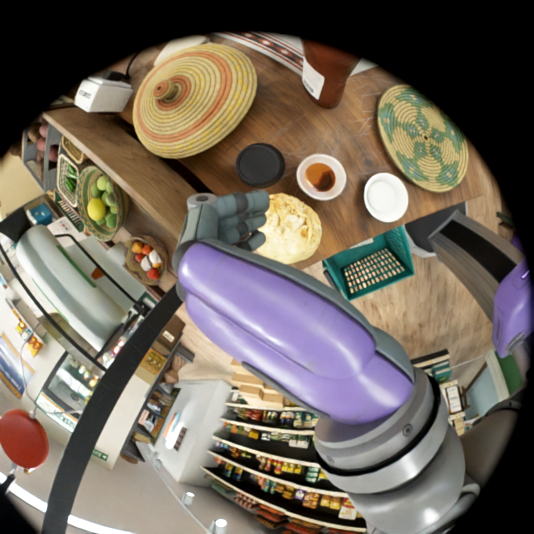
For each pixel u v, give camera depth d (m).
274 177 0.152
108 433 1.488
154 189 0.208
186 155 0.167
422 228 0.432
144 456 2.586
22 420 0.150
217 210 0.064
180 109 0.090
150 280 0.493
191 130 0.123
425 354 1.213
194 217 0.056
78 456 0.087
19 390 0.709
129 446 1.968
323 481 1.470
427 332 1.033
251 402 2.108
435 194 0.103
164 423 3.860
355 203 0.203
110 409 0.139
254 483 2.035
